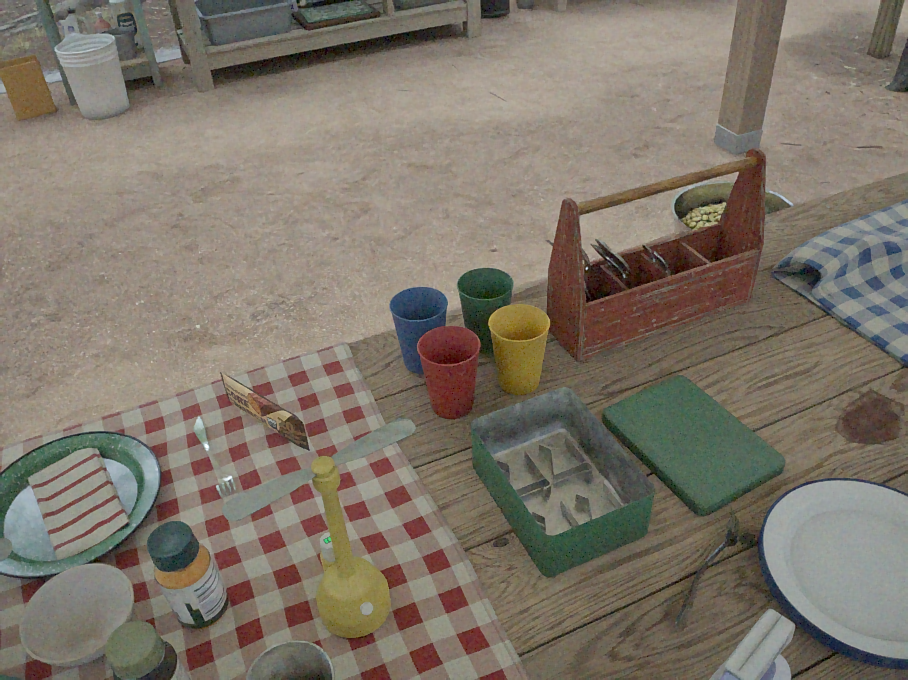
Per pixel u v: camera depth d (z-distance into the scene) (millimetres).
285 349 2527
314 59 4687
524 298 1411
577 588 943
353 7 4606
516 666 867
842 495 990
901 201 1526
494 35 4875
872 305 1329
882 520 972
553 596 936
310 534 1023
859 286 1375
